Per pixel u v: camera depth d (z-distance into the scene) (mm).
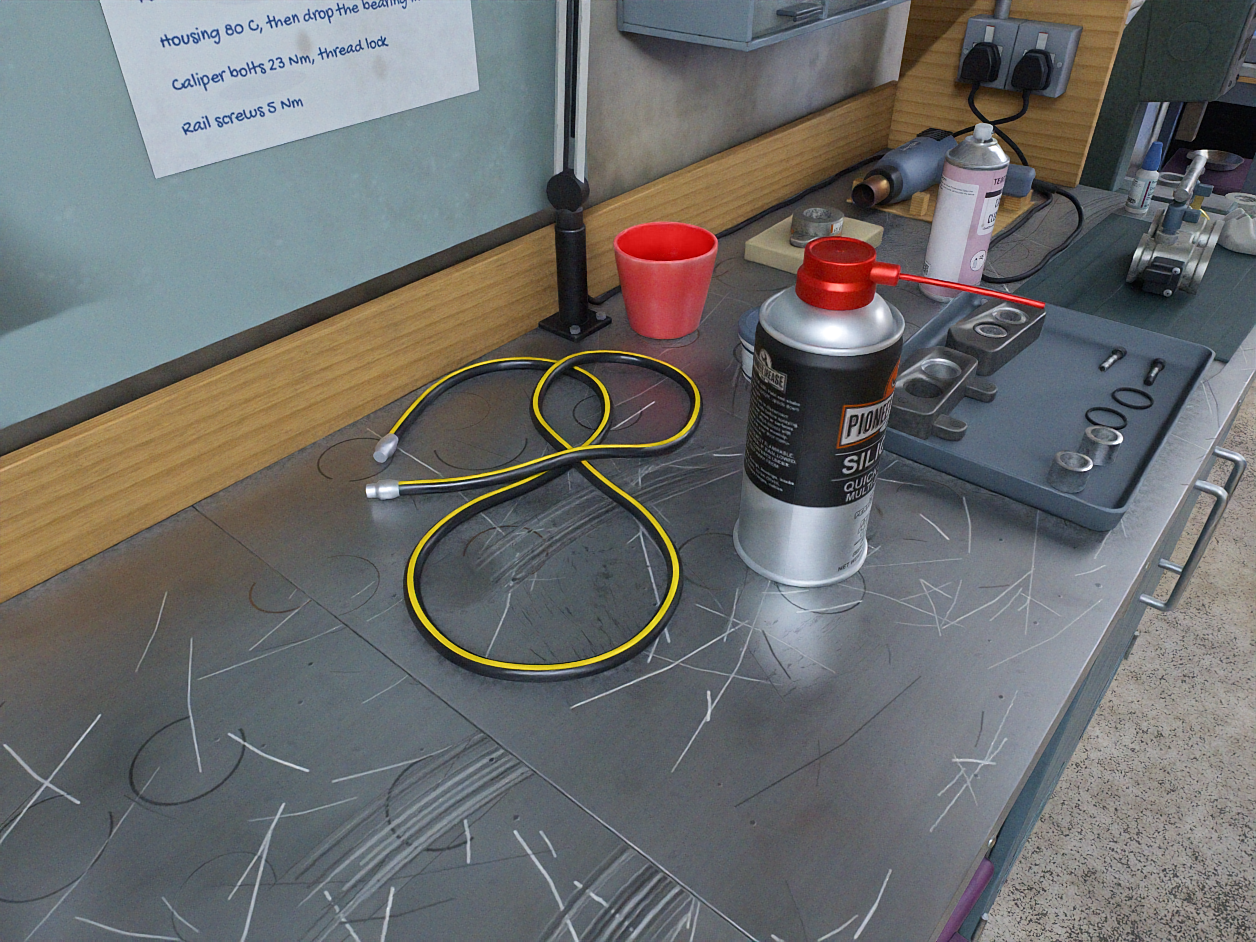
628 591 671
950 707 584
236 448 767
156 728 575
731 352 957
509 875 496
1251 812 1522
